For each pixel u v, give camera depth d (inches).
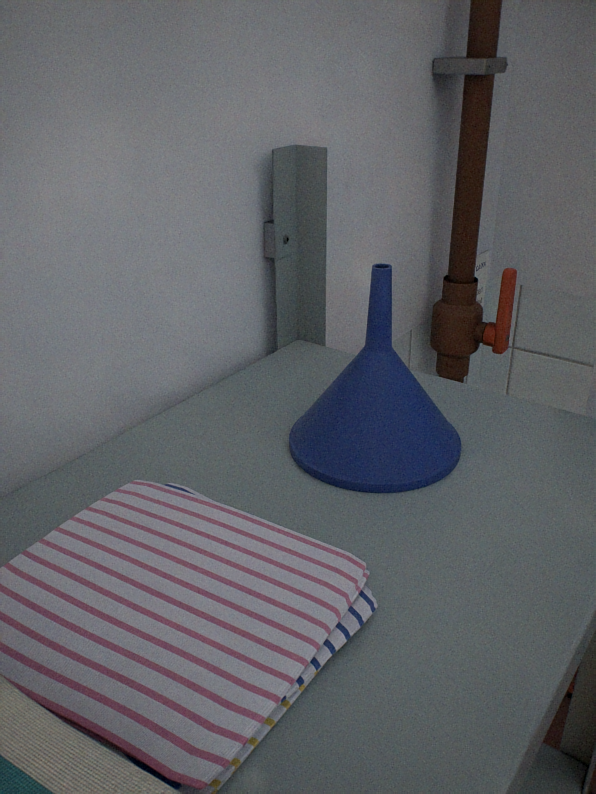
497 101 36.88
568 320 40.47
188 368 22.65
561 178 37.94
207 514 15.36
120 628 12.42
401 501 16.92
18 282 16.92
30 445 18.42
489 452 18.85
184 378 22.62
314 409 18.70
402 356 35.22
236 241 22.97
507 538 15.64
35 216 16.84
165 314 21.20
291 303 25.26
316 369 23.63
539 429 19.91
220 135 21.15
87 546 14.40
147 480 17.83
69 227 17.69
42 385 18.25
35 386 18.08
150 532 14.80
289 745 11.12
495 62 29.76
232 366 24.46
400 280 33.08
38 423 18.45
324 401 18.40
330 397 18.24
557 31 35.47
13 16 15.16
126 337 20.17
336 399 18.00
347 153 26.85
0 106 15.45
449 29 30.81
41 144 16.48
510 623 13.38
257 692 11.16
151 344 21.04
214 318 23.06
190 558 14.05
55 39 16.09
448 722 11.47
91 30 16.77
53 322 18.03
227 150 21.56
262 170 23.11
